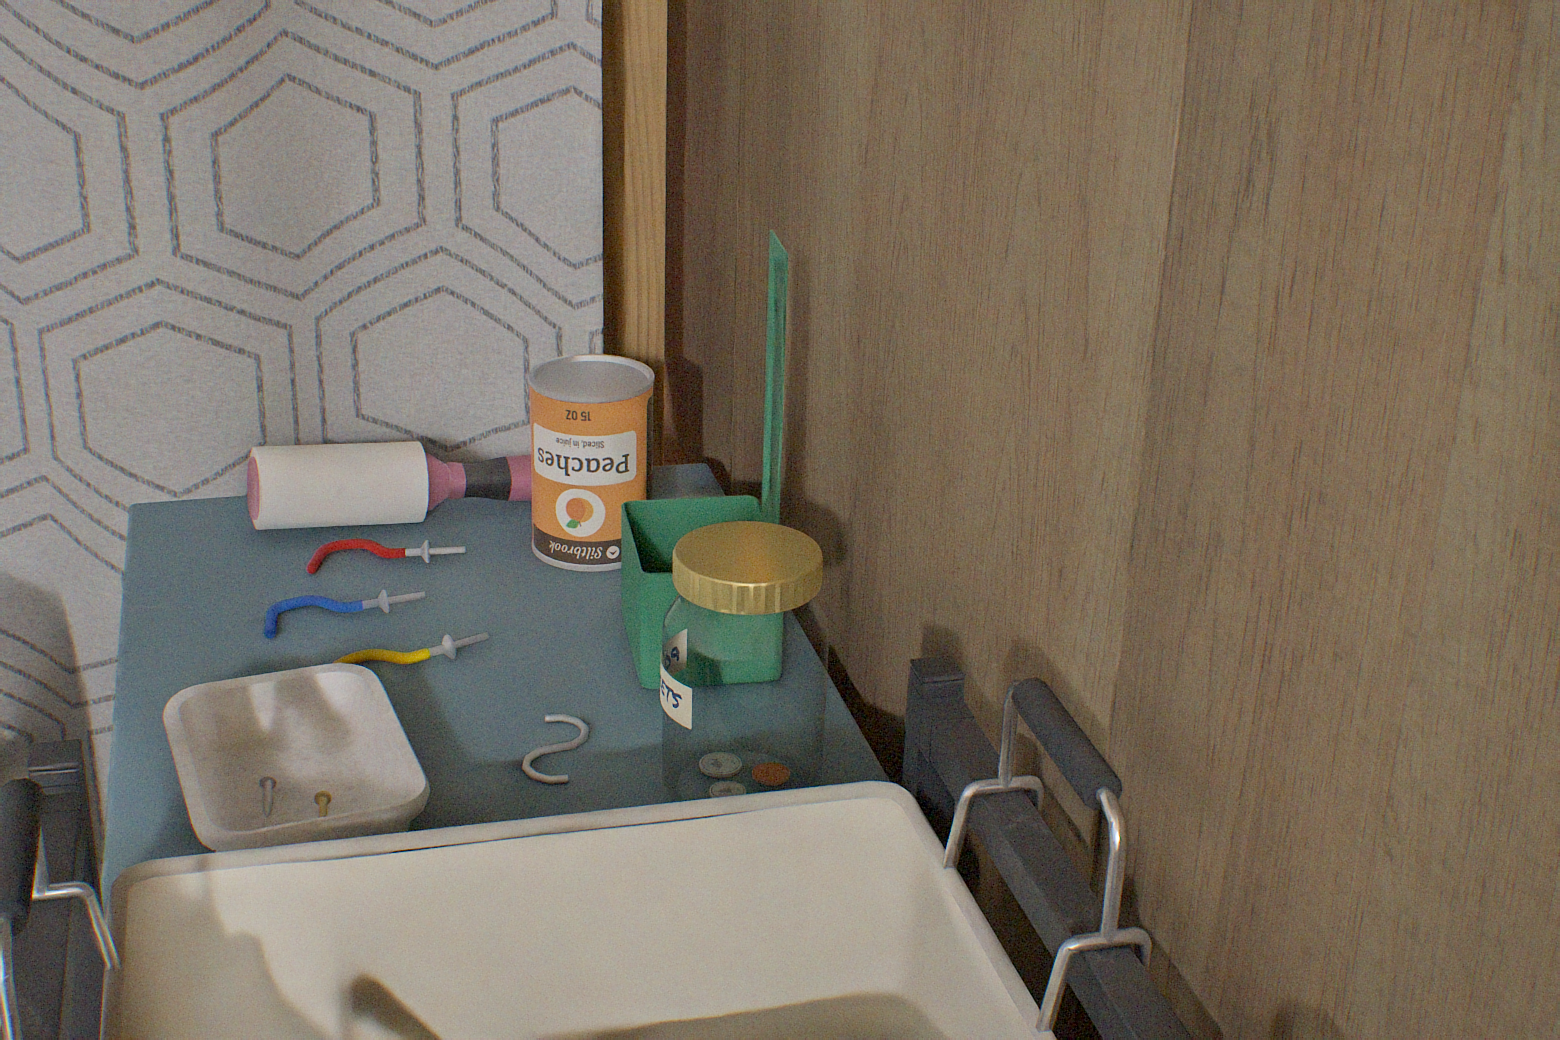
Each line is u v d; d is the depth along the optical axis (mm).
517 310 1354
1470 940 575
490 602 1182
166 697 1069
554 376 1215
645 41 1364
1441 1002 592
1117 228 774
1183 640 745
